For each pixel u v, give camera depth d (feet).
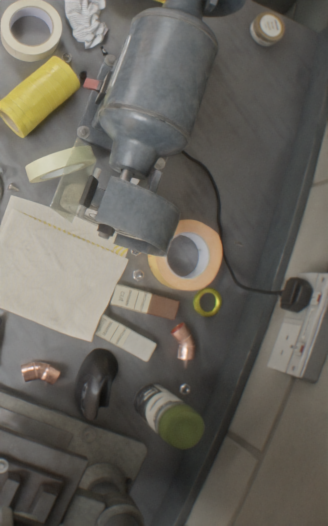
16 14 3.400
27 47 3.320
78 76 3.419
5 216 3.243
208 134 3.352
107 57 3.383
